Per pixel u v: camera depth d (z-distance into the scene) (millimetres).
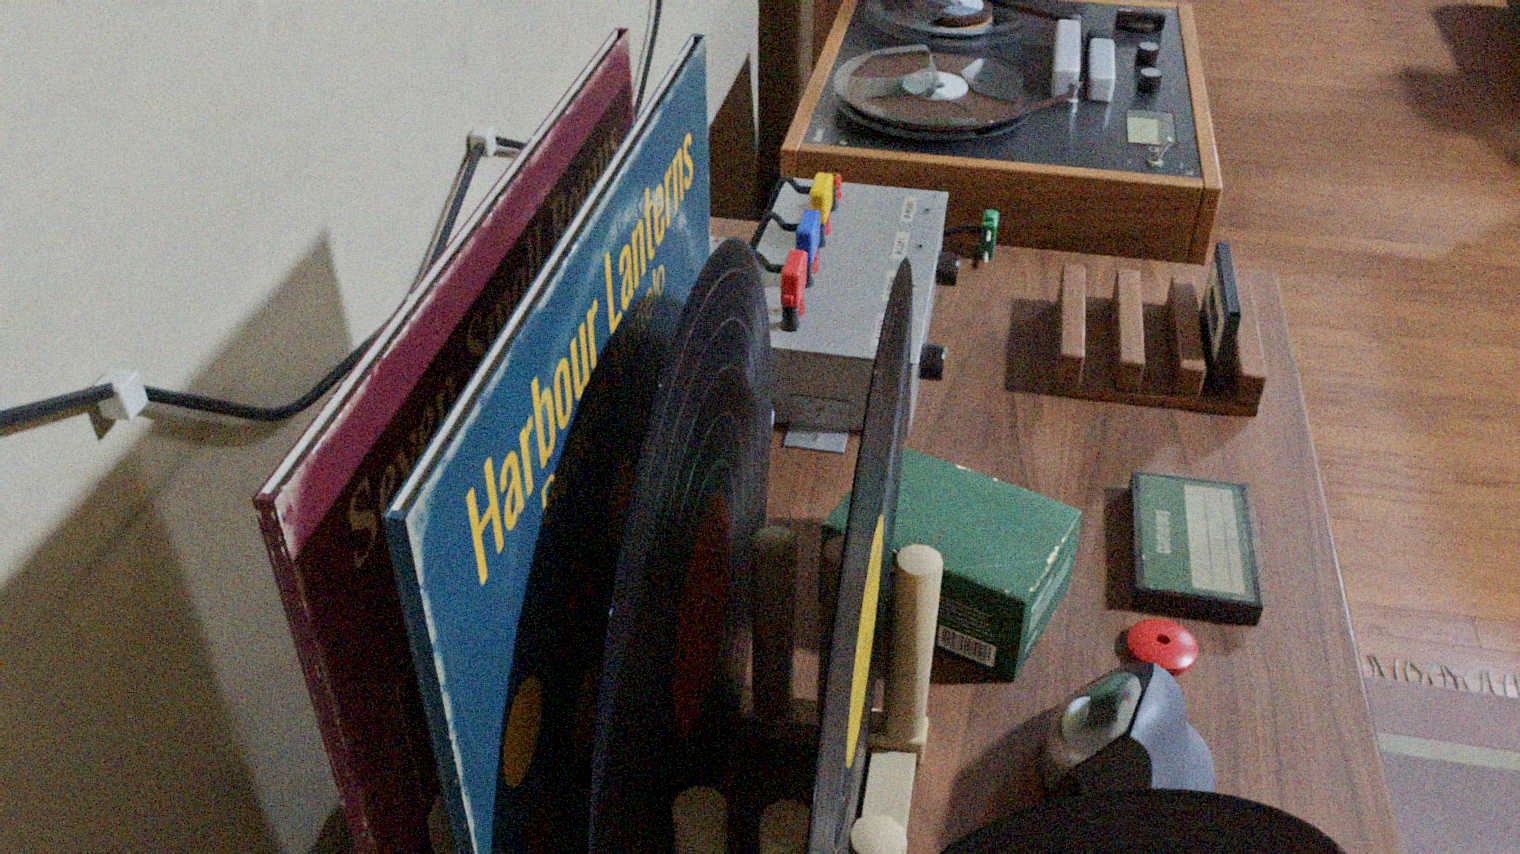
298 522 331
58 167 438
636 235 488
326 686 358
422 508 322
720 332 506
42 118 428
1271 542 806
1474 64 3227
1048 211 1114
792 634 642
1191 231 1100
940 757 676
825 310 895
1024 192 1108
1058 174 1093
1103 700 627
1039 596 702
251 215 556
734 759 674
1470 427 2068
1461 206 2647
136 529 503
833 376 866
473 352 433
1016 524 726
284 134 574
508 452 379
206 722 568
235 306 552
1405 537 1864
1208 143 1138
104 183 462
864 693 570
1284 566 790
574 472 446
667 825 520
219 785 585
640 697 445
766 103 1719
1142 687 613
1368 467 1988
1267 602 766
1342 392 2140
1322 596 770
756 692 664
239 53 533
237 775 599
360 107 638
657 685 469
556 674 453
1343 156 2822
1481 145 2869
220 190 531
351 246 646
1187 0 3566
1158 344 963
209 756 574
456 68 743
